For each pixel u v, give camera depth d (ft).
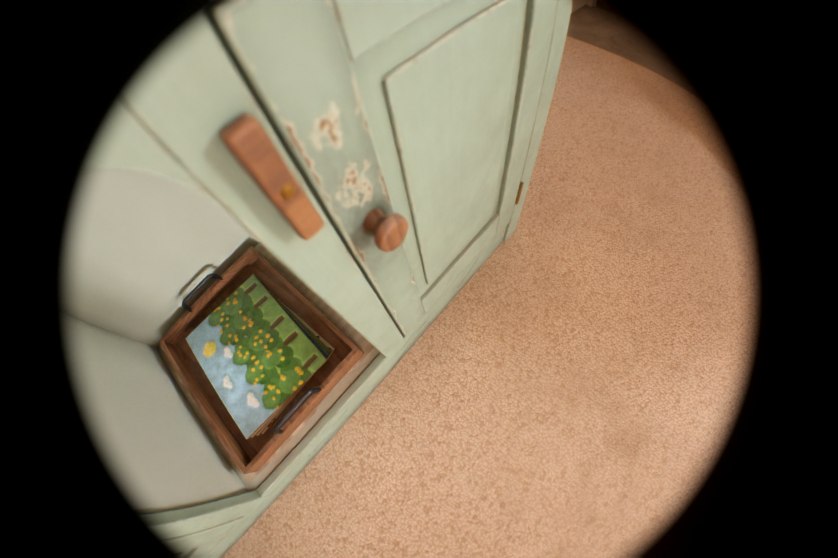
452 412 2.073
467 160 1.191
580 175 2.681
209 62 0.383
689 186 2.482
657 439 1.798
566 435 1.909
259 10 0.381
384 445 2.050
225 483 1.595
